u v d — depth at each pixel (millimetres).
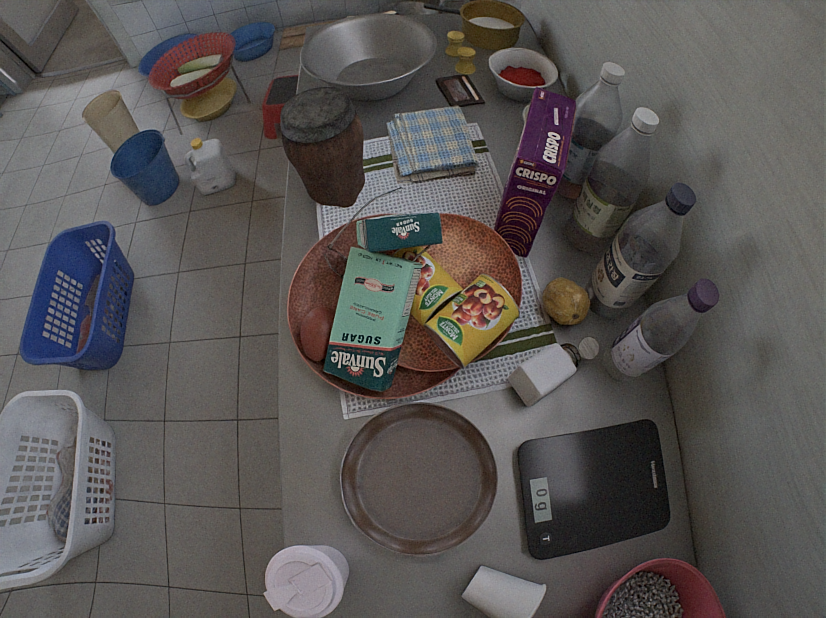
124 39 2119
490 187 767
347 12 2284
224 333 1532
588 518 530
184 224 1737
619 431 577
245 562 1211
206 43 1844
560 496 545
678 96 495
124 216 1779
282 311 685
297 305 673
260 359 1491
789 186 340
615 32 614
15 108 2234
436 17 1013
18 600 1143
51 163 1990
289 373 644
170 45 2189
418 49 865
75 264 1546
